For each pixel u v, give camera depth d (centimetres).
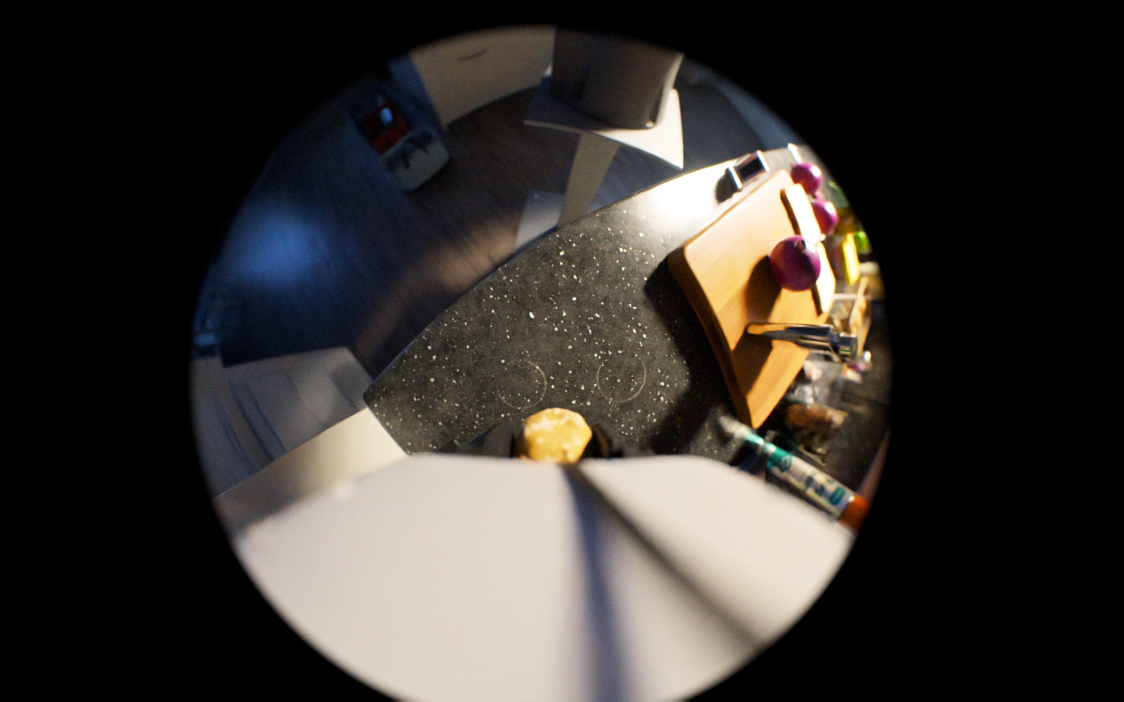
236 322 88.2
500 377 22.6
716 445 26.2
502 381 22.7
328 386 61.5
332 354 79.3
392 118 50.8
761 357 19.5
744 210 15.0
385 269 97.8
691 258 16.8
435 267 99.9
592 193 54.4
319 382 58.2
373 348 108.1
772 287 17.3
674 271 19.4
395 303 103.0
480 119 75.1
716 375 23.5
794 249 11.3
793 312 18.1
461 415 23.4
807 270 11.0
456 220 94.2
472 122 75.5
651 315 21.6
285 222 75.8
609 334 21.9
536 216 94.8
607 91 15.5
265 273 83.9
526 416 23.7
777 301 17.8
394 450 23.6
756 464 23.6
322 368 62.9
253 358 100.3
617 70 11.1
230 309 82.9
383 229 91.4
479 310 20.9
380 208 87.4
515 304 20.9
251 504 5.2
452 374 22.3
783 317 18.3
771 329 14.7
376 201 85.7
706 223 18.8
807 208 12.5
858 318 16.6
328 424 52.6
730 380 22.6
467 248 98.6
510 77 52.4
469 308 20.8
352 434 18.8
